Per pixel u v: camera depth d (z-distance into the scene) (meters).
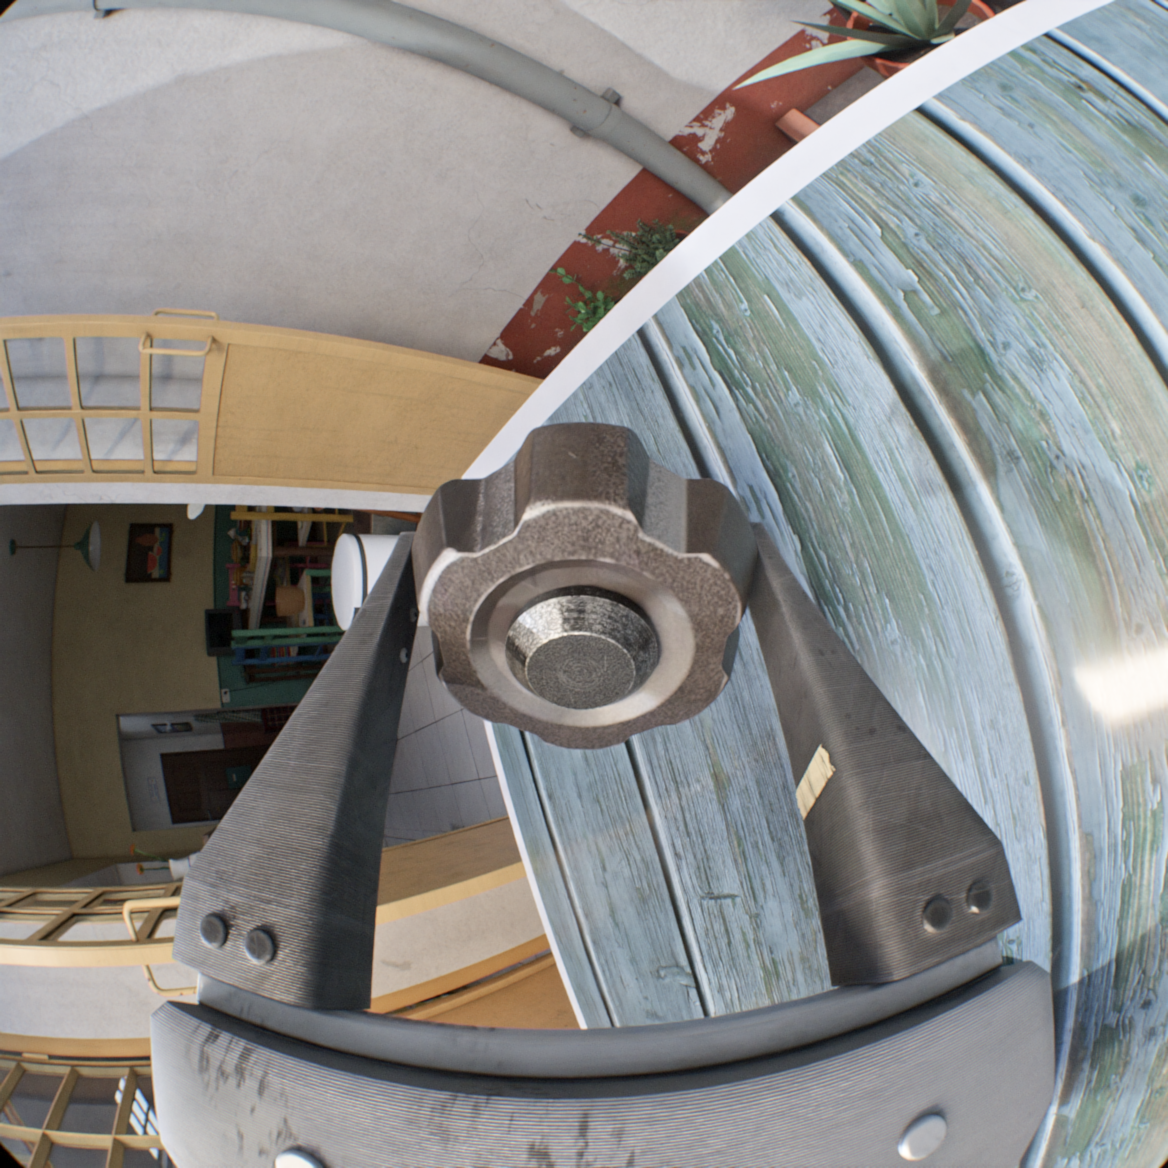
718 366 0.264
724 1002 0.251
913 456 0.188
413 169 0.745
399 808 2.901
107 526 3.070
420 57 0.508
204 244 0.678
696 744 0.280
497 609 0.079
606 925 0.337
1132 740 0.109
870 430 0.202
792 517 0.235
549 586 0.077
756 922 0.241
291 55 0.399
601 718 0.091
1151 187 0.064
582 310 1.127
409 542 0.091
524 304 1.216
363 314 1.066
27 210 0.306
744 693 0.257
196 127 0.432
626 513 0.068
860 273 0.195
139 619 3.080
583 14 0.490
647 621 0.078
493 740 0.448
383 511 1.824
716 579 0.073
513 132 0.729
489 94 0.629
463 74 0.570
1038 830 0.136
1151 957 0.069
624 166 0.869
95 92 0.219
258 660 3.113
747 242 0.241
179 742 4.642
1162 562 0.103
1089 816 0.118
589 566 0.074
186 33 0.240
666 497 0.077
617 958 0.327
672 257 0.284
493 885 0.586
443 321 1.185
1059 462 0.137
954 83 0.121
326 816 0.052
